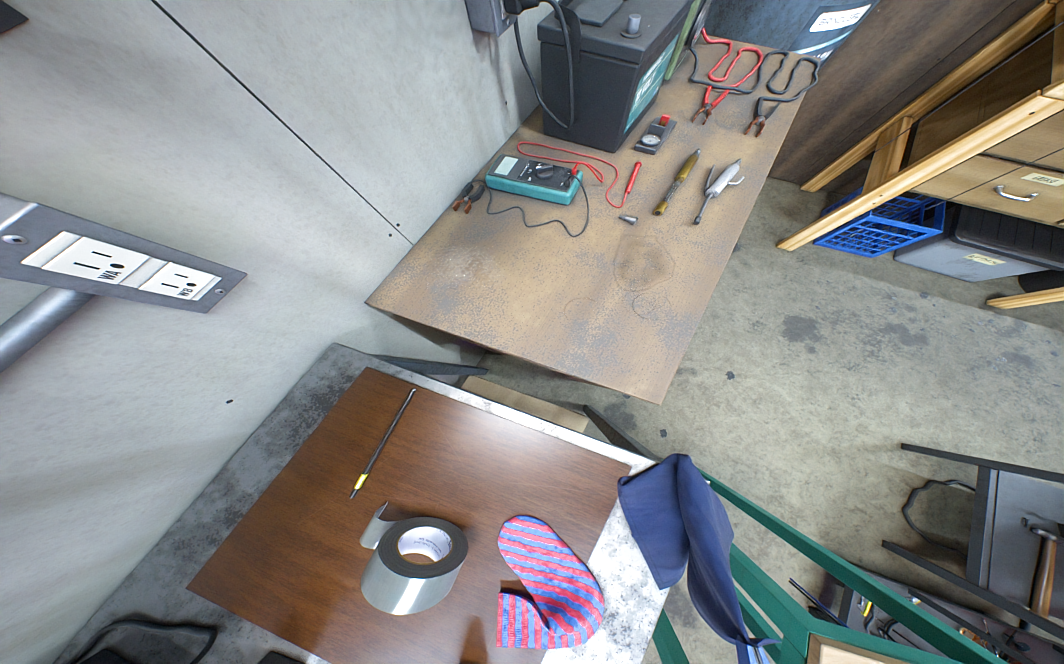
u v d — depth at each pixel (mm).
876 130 1242
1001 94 875
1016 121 746
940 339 1341
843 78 1135
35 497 241
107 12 162
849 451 1188
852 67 1096
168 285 211
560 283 466
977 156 857
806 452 1187
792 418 1231
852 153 1356
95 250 174
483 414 398
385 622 326
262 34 216
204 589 336
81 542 289
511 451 383
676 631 1004
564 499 365
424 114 376
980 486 946
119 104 180
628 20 367
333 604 331
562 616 299
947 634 380
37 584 275
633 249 486
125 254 185
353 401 405
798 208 1586
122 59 173
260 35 216
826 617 973
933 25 936
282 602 332
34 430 221
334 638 321
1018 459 1175
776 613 353
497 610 329
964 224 1237
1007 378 1281
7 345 178
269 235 292
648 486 358
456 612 328
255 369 356
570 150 559
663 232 497
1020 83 838
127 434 275
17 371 199
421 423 395
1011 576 849
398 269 475
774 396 1261
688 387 1275
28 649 298
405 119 356
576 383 1283
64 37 155
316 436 390
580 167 545
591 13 388
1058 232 1218
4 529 235
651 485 358
